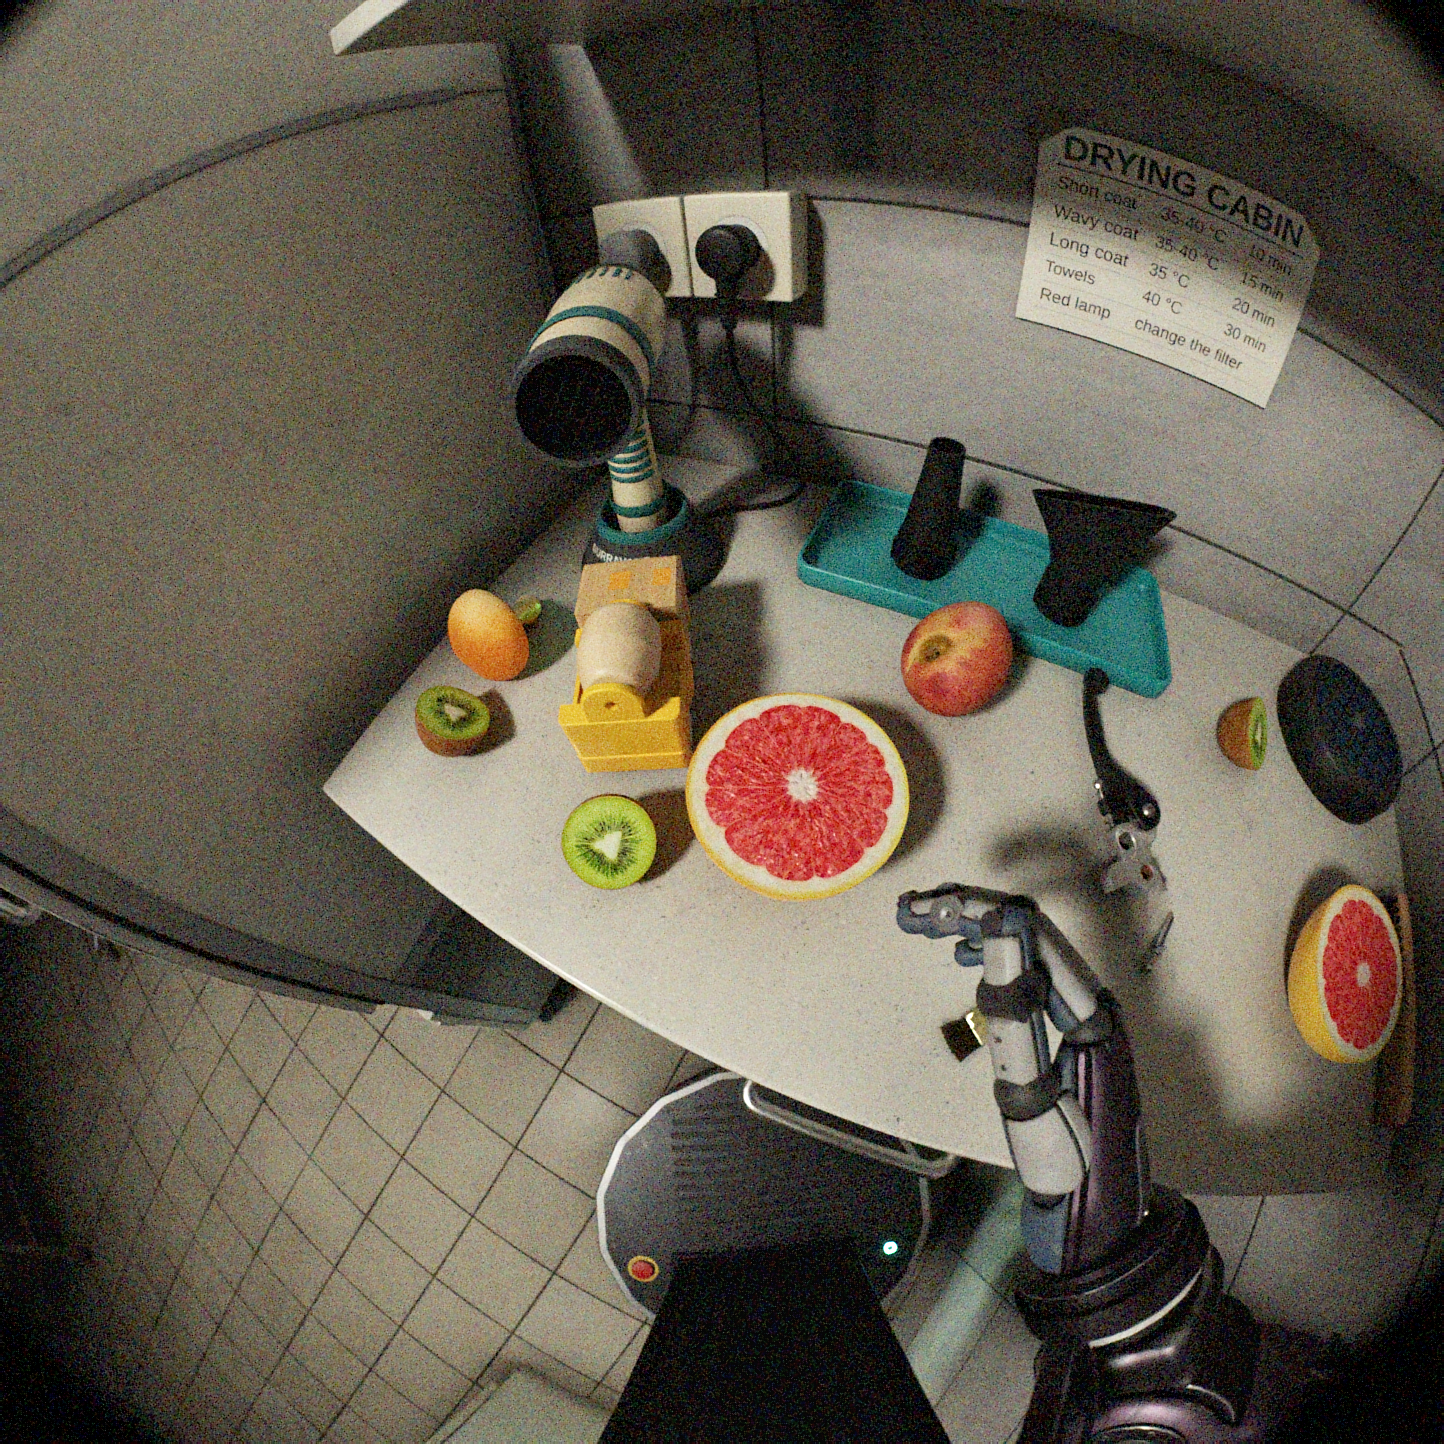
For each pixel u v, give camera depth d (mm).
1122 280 232
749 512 466
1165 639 310
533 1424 290
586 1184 736
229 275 186
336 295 258
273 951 347
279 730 332
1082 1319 51
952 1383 256
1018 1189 506
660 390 499
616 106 279
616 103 277
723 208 297
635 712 256
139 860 229
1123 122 152
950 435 397
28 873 145
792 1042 219
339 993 430
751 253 299
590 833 261
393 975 509
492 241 346
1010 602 369
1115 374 285
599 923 265
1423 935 128
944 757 304
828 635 371
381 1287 532
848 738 264
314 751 367
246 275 196
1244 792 250
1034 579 381
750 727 273
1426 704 188
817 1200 543
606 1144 790
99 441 157
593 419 242
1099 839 256
